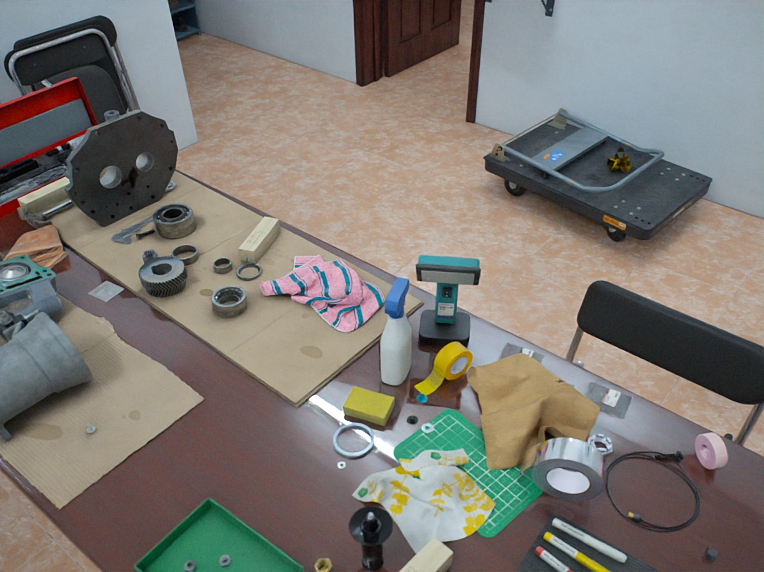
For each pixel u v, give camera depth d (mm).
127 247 1931
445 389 1537
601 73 3428
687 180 3208
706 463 1363
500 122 3971
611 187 3025
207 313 1719
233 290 1737
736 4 2892
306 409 1498
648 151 3321
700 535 1264
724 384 1607
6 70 2890
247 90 4463
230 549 1250
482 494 1319
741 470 1369
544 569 1215
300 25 4561
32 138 2275
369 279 1812
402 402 1510
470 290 2933
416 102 4303
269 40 4830
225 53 4935
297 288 1742
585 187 3088
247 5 4779
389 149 3858
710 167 3337
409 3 4402
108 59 3255
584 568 1216
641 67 3287
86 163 1873
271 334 1659
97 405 1508
